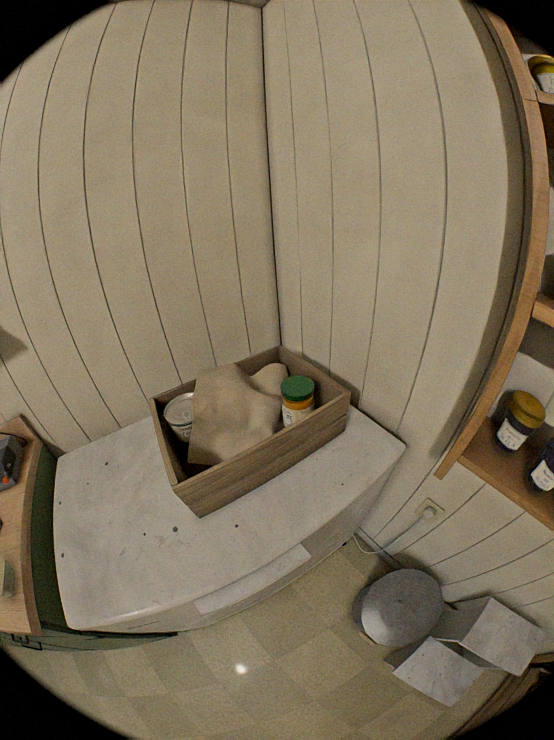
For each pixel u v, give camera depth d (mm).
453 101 133
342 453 503
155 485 429
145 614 186
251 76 331
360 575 787
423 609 395
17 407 358
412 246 358
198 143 413
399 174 302
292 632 562
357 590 721
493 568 320
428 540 556
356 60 174
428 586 470
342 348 641
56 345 419
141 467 466
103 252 420
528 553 227
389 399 555
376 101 229
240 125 437
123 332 548
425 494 530
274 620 617
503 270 235
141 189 401
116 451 498
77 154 229
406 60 117
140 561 274
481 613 243
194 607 279
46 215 260
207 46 183
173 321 635
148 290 548
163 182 426
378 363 547
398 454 487
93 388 539
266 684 306
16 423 349
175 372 707
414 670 214
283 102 378
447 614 406
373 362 560
